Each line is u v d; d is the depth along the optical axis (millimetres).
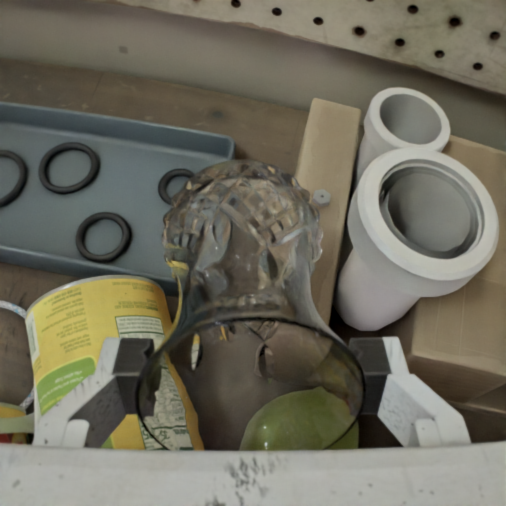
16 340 299
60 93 370
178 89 381
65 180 339
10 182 335
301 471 111
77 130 351
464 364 243
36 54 382
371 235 181
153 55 367
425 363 251
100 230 328
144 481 108
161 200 340
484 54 282
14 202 329
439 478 110
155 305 256
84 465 111
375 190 187
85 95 371
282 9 287
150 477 109
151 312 251
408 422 144
